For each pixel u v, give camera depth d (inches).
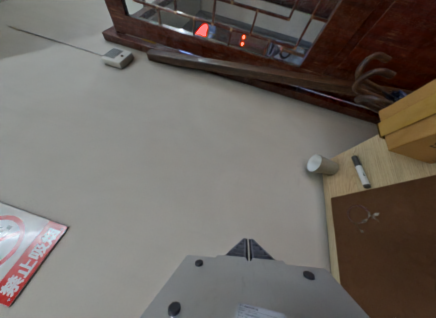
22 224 17.27
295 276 3.35
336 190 22.26
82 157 22.26
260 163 25.83
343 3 23.09
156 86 31.88
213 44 33.26
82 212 18.82
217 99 32.38
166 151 24.59
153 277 16.67
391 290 13.21
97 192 20.18
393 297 12.95
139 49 37.00
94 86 29.55
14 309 14.22
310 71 32.14
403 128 12.86
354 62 28.84
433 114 11.24
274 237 20.32
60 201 19.10
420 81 28.33
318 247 20.43
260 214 21.58
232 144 27.03
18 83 27.46
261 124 30.43
